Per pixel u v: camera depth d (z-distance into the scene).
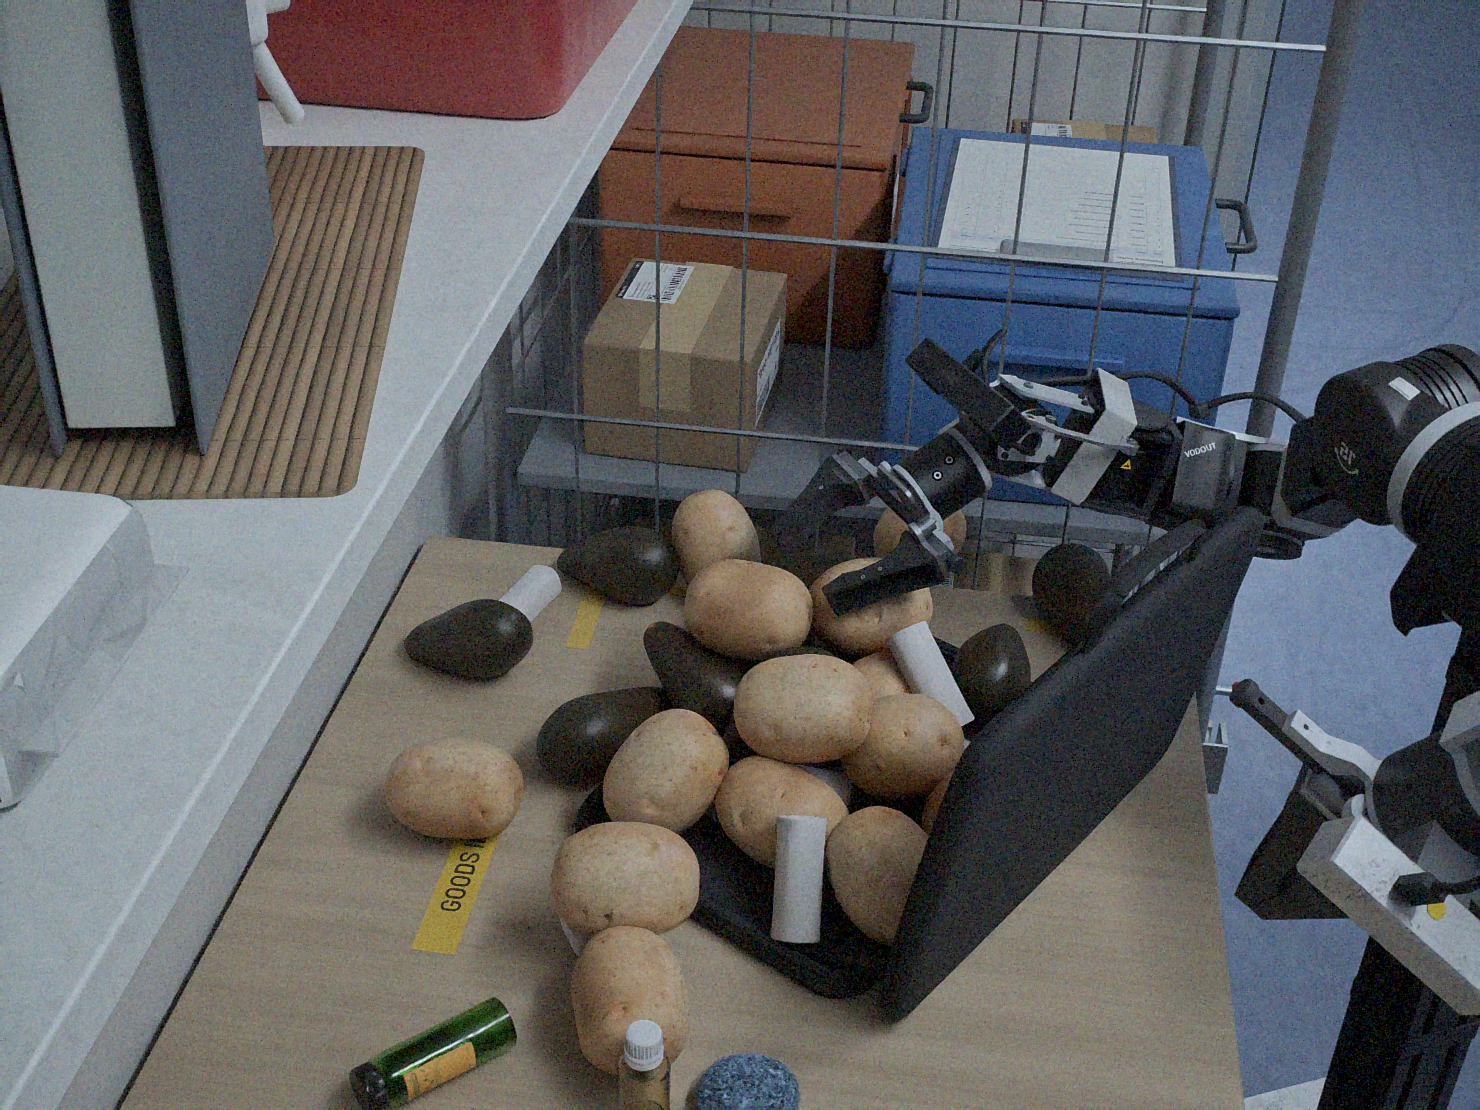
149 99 0.597
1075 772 1.171
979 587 2.448
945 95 2.298
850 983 1.172
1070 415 1.417
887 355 1.614
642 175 1.861
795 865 1.188
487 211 0.883
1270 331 1.501
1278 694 2.908
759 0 2.266
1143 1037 1.160
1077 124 2.166
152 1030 1.155
